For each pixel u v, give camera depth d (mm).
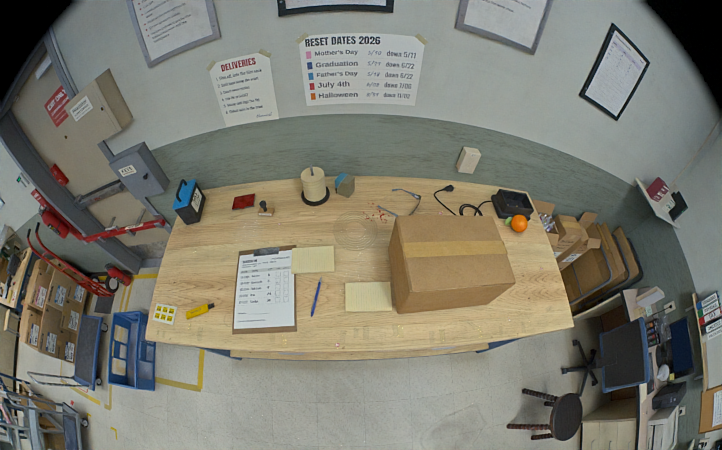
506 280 650
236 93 622
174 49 380
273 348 752
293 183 1033
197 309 781
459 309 821
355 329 787
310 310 808
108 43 211
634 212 1057
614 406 1185
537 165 918
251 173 993
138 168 729
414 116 773
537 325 799
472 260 672
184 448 1249
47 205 670
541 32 340
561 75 468
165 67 432
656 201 700
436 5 369
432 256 672
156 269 1827
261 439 1356
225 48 454
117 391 1334
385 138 874
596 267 1297
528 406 1453
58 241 1056
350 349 761
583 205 1124
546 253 935
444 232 707
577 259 1529
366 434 1408
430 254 674
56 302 1105
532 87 563
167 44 352
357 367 1589
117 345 1370
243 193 1011
